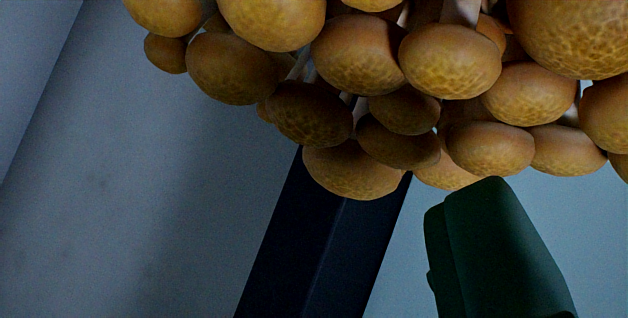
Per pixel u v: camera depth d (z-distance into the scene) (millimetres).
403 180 323
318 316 297
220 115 426
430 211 107
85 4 533
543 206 292
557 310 99
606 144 131
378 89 128
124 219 439
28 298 460
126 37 495
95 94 493
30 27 511
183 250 407
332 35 123
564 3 112
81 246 451
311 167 173
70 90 508
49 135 504
